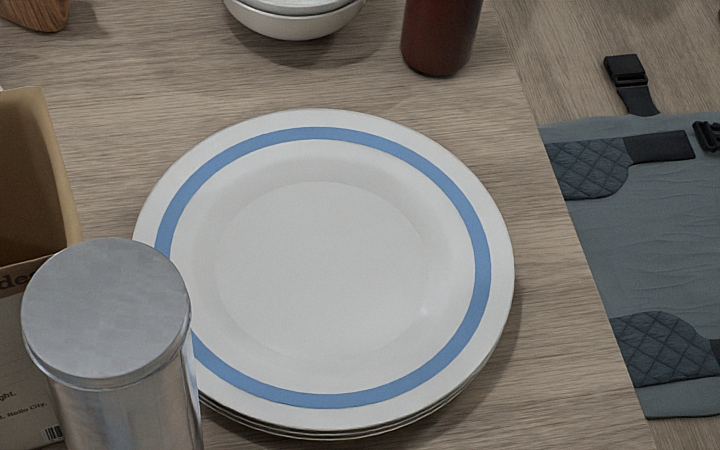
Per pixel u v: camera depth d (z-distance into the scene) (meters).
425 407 0.612
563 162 1.126
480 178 0.754
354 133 0.729
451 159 0.720
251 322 0.656
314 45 0.818
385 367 0.632
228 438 0.630
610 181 1.116
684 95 1.209
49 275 0.432
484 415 0.649
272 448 0.628
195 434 0.509
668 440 0.964
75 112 0.765
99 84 0.781
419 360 0.635
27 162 0.558
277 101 0.783
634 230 1.088
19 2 0.776
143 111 0.769
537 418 0.650
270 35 0.784
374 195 0.717
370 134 0.729
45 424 0.592
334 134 0.728
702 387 0.989
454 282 0.670
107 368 0.410
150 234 0.671
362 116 0.736
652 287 1.051
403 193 0.712
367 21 0.836
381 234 0.700
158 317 0.424
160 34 0.814
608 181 1.116
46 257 0.466
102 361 0.411
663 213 1.105
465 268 0.675
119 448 0.464
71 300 0.426
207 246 0.680
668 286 1.052
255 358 0.631
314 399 0.614
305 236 0.695
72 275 0.432
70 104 0.769
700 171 1.138
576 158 1.131
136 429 0.452
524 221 0.735
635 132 1.163
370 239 0.697
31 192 0.580
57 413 0.459
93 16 0.820
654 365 0.994
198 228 0.681
